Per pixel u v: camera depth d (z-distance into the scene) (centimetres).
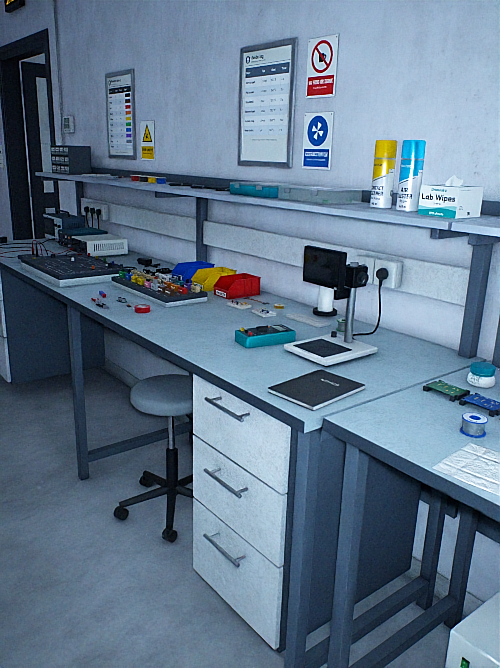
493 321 172.5
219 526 175.1
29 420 328.4
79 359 254.4
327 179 215.3
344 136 205.7
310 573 151.4
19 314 335.6
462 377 159.6
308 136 218.8
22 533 232.1
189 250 297.4
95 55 344.1
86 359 368.8
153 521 242.1
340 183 210.7
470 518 178.0
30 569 212.5
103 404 351.8
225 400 161.5
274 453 147.6
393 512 182.9
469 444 121.9
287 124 226.4
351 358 168.5
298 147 224.4
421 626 176.1
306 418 131.9
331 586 171.6
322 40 206.1
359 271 170.4
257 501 157.0
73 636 183.8
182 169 290.5
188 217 287.9
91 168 352.4
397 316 200.0
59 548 224.1
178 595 202.1
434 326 188.9
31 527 236.0
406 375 159.9
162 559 219.7
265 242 242.8
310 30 210.2
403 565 195.4
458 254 178.0
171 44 280.6
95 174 340.3
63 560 217.6
